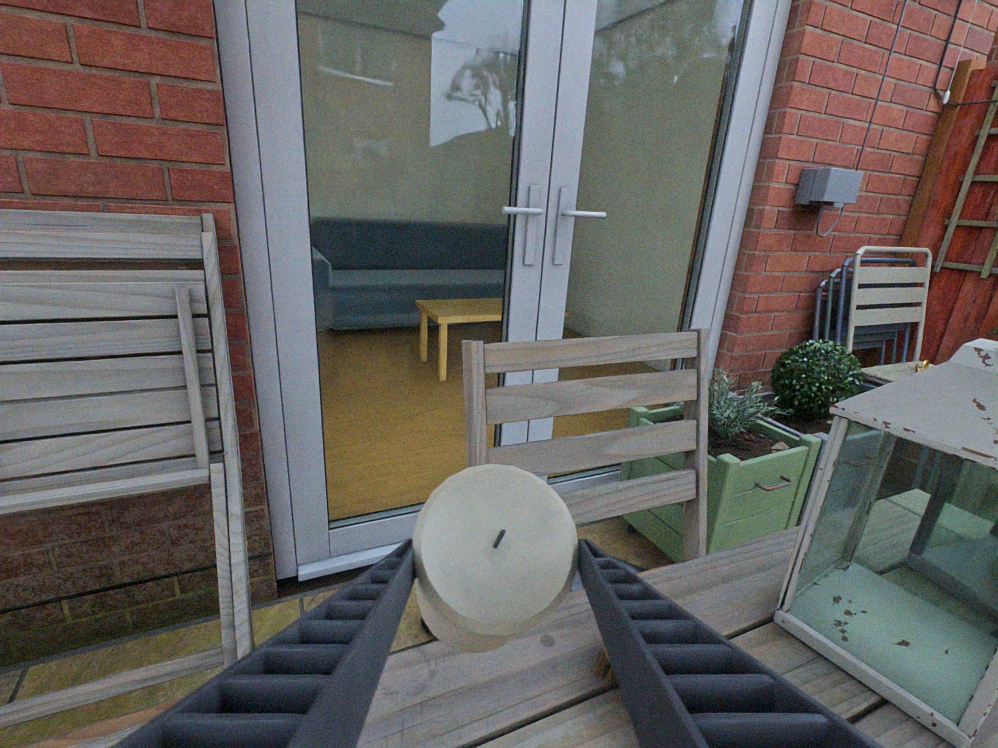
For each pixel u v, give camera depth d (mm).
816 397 1631
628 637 115
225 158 1046
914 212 2043
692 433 915
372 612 122
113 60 924
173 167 1013
